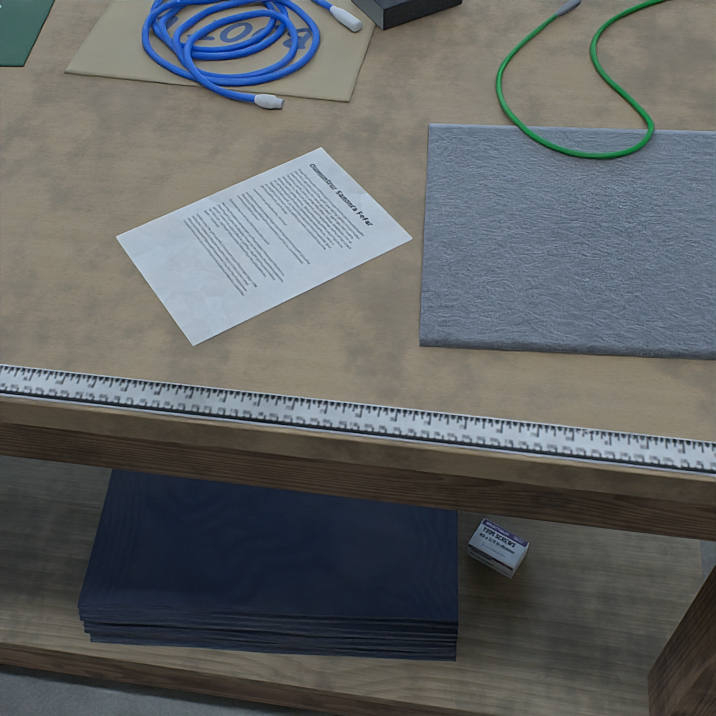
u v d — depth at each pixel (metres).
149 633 1.252
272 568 1.243
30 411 0.707
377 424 0.675
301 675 1.250
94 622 1.253
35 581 1.347
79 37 1.004
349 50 0.970
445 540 1.264
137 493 1.324
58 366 0.720
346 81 0.937
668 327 0.719
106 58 0.975
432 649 1.230
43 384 0.707
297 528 1.280
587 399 0.685
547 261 0.767
